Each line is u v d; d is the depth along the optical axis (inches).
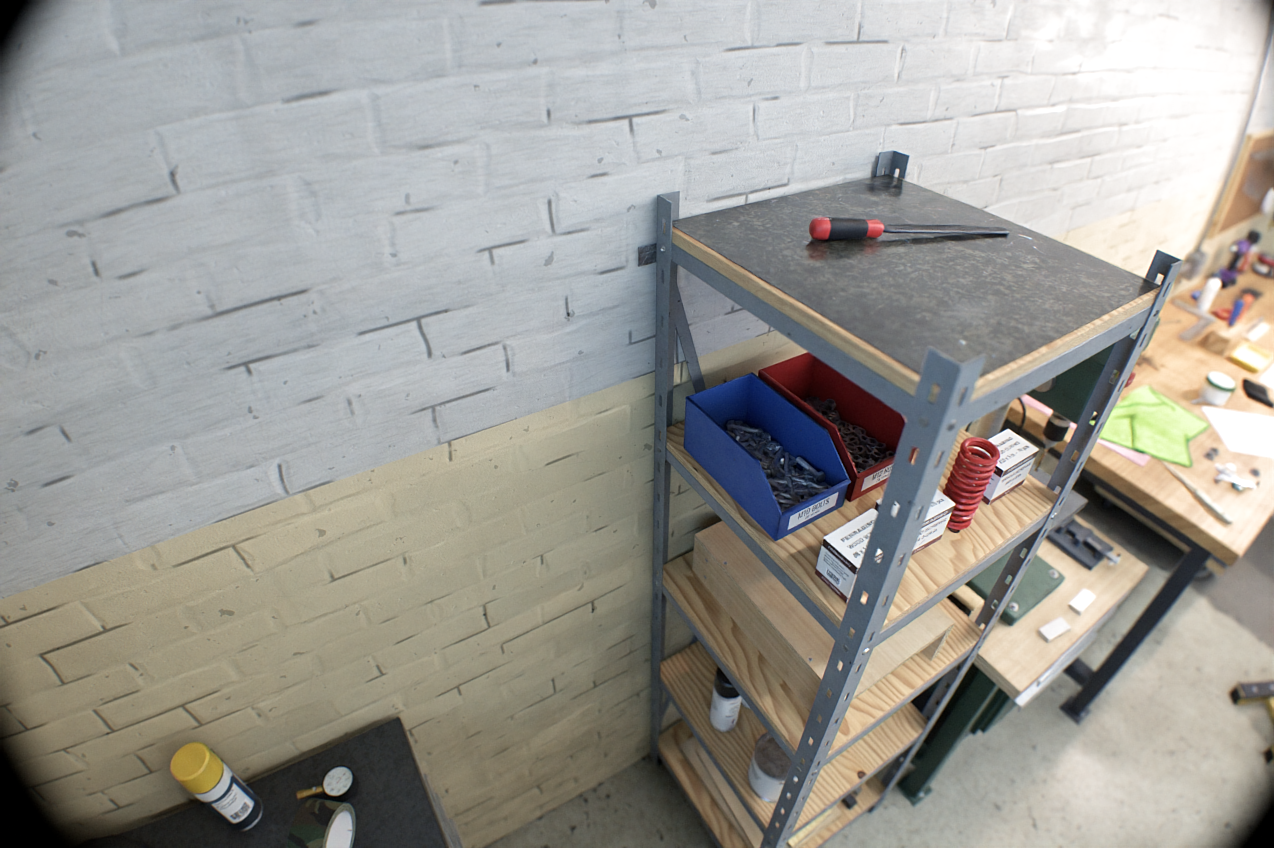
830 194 39.35
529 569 45.38
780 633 43.52
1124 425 68.39
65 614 28.31
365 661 41.42
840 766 54.10
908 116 41.92
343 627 38.85
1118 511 105.80
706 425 39.11
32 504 25.08
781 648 44.06
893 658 41.79
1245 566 94.76
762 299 29.66
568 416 39.75
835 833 63.58
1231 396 73.47
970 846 65.05
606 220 33.91
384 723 44.45
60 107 19.18
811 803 51.60
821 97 37.21
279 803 39.34
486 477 38.78
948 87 42.51
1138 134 61.40
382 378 31.76
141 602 30.44
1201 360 80.12
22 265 20.84
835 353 26.53
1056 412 47.88
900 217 36.41
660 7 29.30
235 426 28.85
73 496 26.04
